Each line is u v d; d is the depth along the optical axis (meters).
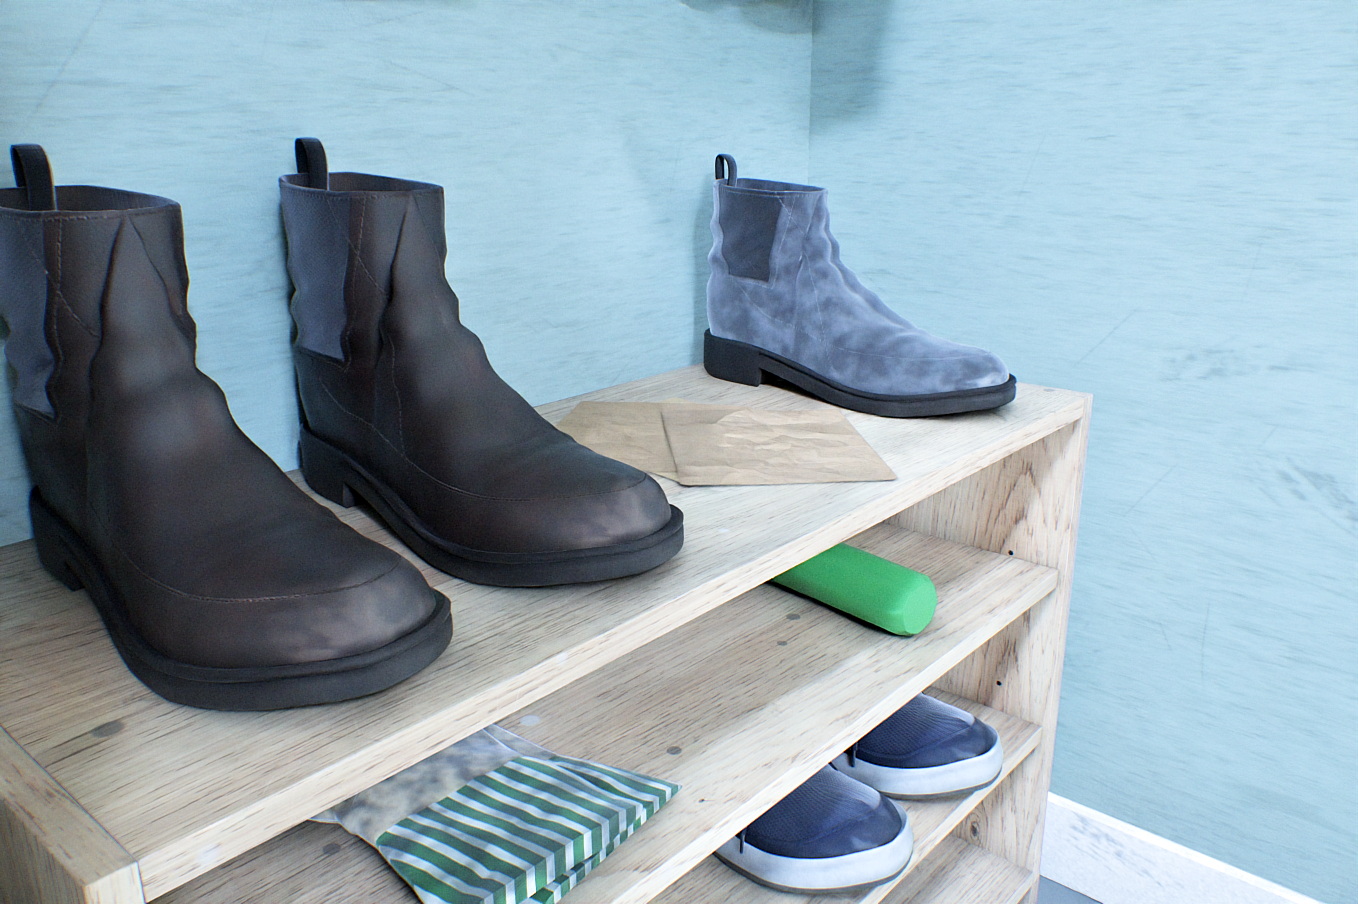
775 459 0.714
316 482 0.655
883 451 0.737
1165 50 0.835
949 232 0.988
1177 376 0.884
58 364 0.489
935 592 0.802
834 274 0.864
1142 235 0.877
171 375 0.488
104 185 0.590
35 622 0.496
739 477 0.679
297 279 0.625
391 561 0.439
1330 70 0.768
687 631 0.814
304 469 0.671
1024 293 0.954
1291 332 0.822
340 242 0.586
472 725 0.432
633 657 0.776
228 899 0.539
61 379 0.486
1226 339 0.853
